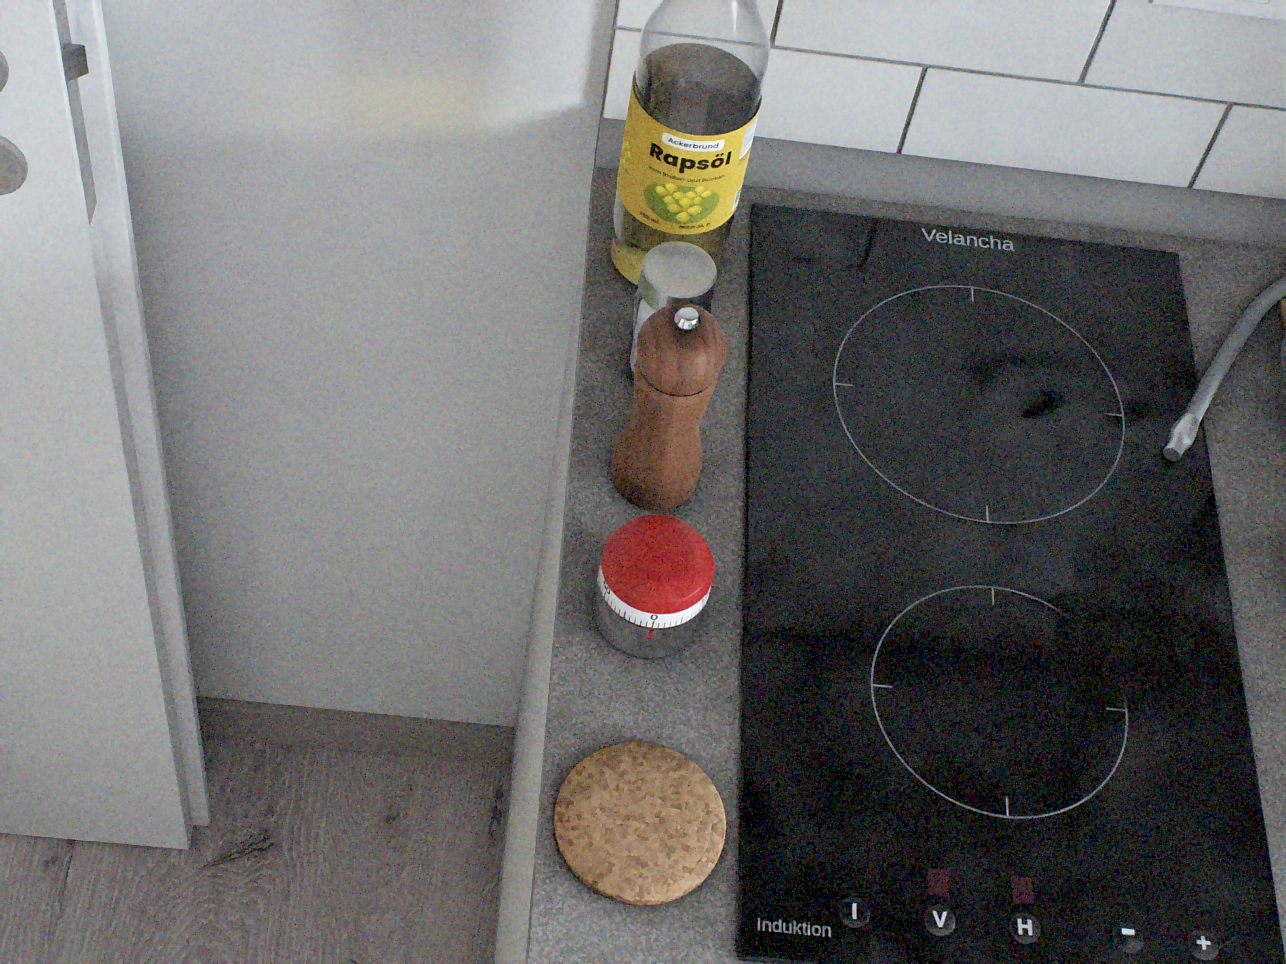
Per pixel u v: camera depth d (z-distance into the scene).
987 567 1.148
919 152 1.309
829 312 1.247
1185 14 1.204
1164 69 1.240
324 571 1.785
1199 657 1.129
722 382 1.211
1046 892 1.032
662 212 1.182
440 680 1.938
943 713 1.087
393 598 1.817
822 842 1.033
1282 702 1.124
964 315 1.259
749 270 1.267
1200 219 1.328
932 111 1.278
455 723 2.004
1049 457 1.201
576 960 0.985
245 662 1.927
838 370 1.221
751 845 1.028
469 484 1.662
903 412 1.207
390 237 1.415
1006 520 1.169
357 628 1.864
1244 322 1.276
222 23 1.258
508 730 2.006
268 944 1.907
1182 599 1.149
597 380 1.200
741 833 1.032
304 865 1.958
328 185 1.375
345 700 1.980
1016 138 1.295
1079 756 1.082
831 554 1.140
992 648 1.116
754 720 1.071
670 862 1.013
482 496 1.676
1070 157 1.306
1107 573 1.156
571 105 1.302
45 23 1.074
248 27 1.260
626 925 0.999
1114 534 1.173
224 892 1.932
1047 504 1.180
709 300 1.140
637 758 1.046
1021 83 1.255
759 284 1.254
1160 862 1.050
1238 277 1.315
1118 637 1.128
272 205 1.394
